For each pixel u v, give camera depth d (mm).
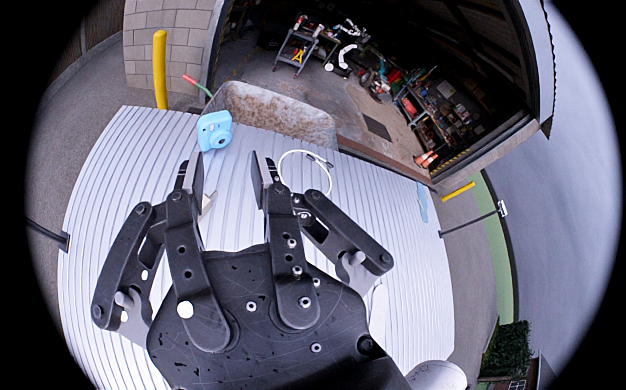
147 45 590
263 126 1218
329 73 3402
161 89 815
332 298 53
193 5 497
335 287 57
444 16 1960
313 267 61
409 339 497
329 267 499
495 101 2446
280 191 81
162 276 257
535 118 1195
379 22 5528
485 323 2713
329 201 90
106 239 179
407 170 2937
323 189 626
